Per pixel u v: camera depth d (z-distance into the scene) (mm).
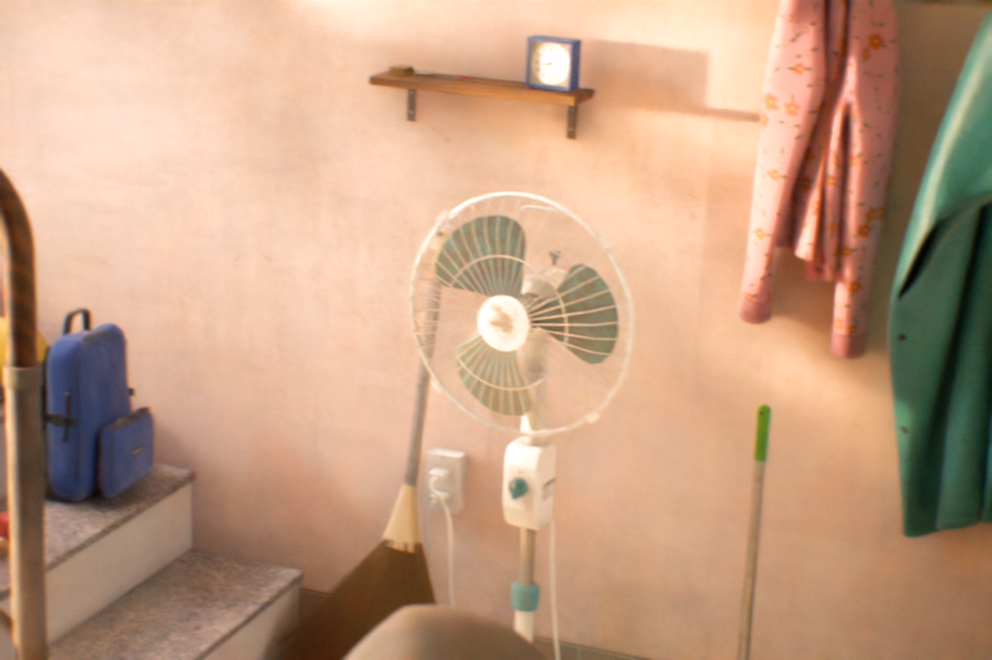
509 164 3693
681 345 3656
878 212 3382
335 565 4065
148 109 3955
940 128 3275
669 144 3566
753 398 3630
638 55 3545
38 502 3265
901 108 3394
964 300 3407
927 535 3572
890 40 3317
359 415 3953
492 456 3864
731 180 3540
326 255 3888
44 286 4160
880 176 3353
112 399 3890
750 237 3486
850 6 3300
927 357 3327
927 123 3384
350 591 3839
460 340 3825
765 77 3469
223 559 4092
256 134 3878
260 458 4067
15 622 3323
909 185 3422
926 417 3395
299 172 3863
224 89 3879
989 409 3360
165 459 4157
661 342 3670
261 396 4028
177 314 4053
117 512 3844
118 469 3847
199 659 3660
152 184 3996
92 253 4093
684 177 3571
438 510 3897
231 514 4130
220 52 3861
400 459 3943
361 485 3993
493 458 3864
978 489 3377
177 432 4128
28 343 3180
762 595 3724
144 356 4110
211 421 4089
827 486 3620
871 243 3398
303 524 4069
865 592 3645
